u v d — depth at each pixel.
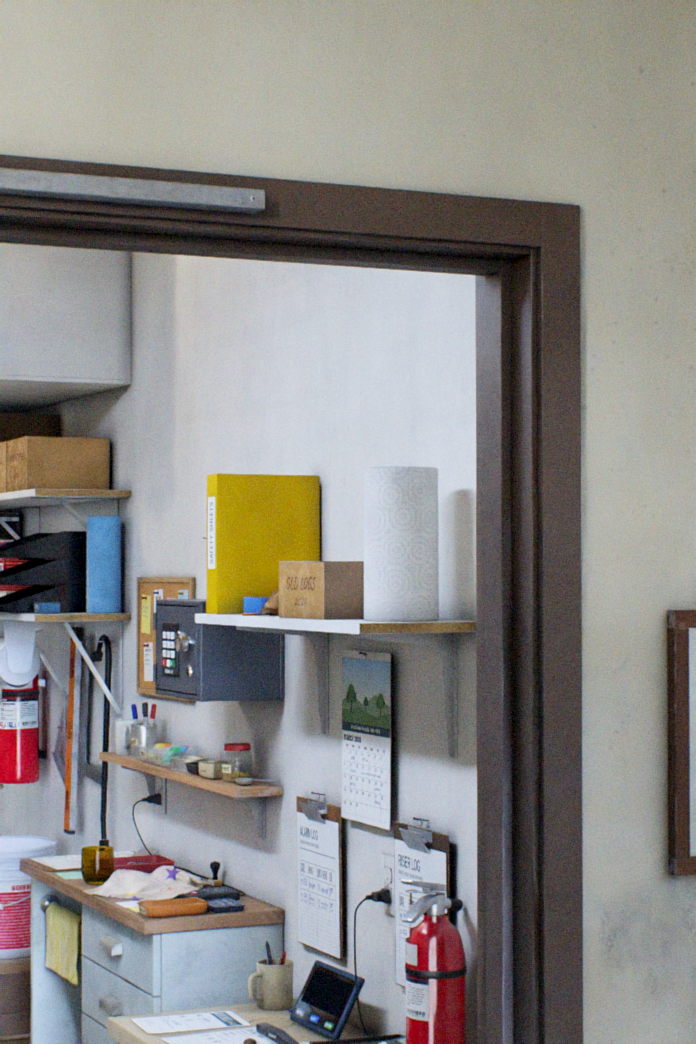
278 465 4.460
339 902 4.105
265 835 4.511
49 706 6.092
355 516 4.086
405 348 3.882
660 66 2.450
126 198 2.114
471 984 3.616
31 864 5.055
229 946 4.350
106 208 2.134
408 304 3.872
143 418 5.309
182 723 5.015
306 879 4.255
